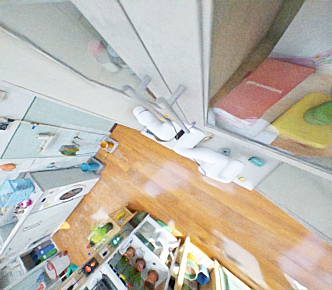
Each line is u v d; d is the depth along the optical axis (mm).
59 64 378
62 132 1632
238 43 199
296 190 467
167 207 1768
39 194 1466
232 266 1405
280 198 501
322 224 321
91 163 2194
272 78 220
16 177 1583
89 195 2370
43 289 2038
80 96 502
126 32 86
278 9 227
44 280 2182
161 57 96
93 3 74
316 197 386
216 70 209
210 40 67
